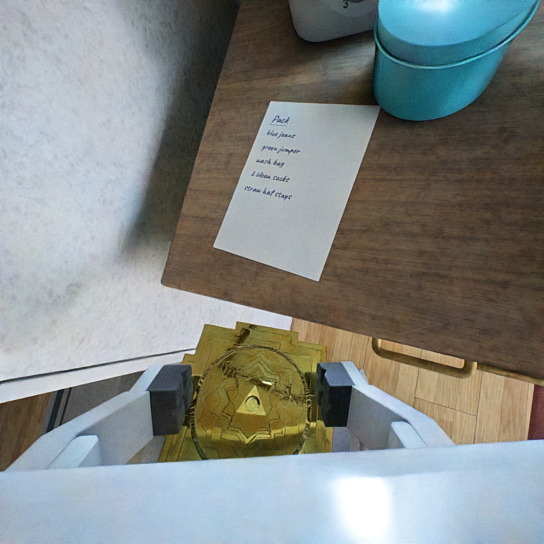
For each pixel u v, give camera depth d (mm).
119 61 234
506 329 124
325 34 186
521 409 748
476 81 133
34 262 200
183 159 328
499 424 758
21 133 180
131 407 68
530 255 127
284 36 212
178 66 296
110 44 224
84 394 1327
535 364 118
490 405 774
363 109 173
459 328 131
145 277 304
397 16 124
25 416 1450
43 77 186
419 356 862
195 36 312
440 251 141
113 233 257
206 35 328
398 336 139
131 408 68
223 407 77
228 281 183
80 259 232
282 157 188
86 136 219
